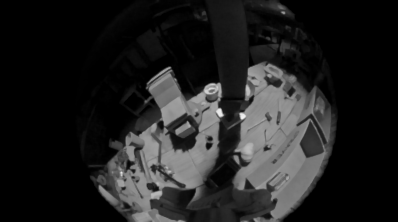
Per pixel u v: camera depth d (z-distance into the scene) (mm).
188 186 217
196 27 1061
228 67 112
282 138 213
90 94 1217
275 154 182
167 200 56
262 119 276
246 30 59
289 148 131
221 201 116
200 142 298
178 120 229
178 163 272
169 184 229
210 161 254
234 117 269
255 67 435
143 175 260
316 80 174
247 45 76
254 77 366
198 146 292
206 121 335
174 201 58
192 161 268
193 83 1541
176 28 1134
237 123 294
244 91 145
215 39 79
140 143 320
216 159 253
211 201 136
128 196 168
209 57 1271
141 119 1332
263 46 2217
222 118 307
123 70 3191
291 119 228
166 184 229
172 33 1129
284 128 226
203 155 270
